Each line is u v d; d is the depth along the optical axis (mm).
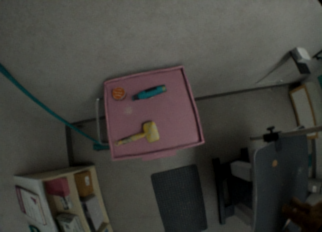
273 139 501
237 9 296
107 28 349
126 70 631
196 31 426
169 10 320
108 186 1271
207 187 1205
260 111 1345
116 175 1297
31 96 451
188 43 498
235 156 1256
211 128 1349
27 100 593
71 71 512
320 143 882
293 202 345
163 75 621
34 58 337
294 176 417
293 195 382
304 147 446
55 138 1125
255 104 1371
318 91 887
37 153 819
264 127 1295
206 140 1324
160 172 1274
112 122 583
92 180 1201
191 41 486
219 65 717
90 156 1359
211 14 337
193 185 1216
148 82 617
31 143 775
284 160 455
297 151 451
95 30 342
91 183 1173
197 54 587
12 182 452
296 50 442
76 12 248
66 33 307
